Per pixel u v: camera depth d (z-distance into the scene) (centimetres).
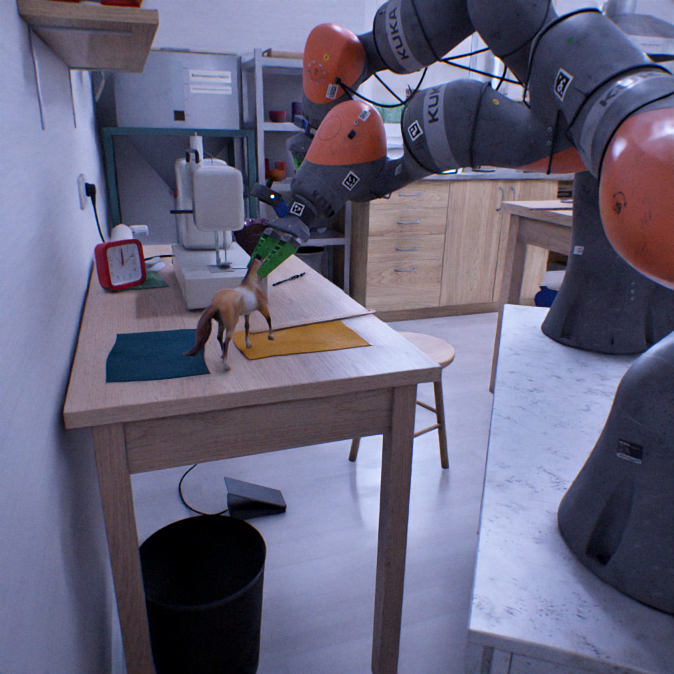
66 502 86.4
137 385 90.2
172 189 317.4
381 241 342.7
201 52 278.4
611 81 68.3
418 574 158.1
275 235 108.5
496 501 70.4
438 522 179.3
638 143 50.7
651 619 53.4
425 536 172.9
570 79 73.4
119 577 96.0
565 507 65.8
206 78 283.6
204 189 122.6
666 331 121.2
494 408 94.2
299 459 211.6
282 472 203.4
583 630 52.1
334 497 190.2
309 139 134.0
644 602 54.9
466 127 89.5
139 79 274.4
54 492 77.3
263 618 142.8
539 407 94.9
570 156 86.6
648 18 392.5
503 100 90.8
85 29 96.2
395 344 109.9
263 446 97.8
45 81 108.7
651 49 374.4
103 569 126.8
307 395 93.0
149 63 273.6
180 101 283.1
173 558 131.3
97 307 128.5
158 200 356.0
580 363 113.5
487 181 352.7
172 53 275.4
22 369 65.2
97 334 111.9
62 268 108.8
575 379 106.1
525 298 390.5
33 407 69.2
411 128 93.4
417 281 359.4
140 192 351.2
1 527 49.9
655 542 54.6
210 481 197.7
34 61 95.3
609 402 97.2
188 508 183.5
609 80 68.6
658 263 48.6
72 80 171.2
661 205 46.4
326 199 102.8
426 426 237.4
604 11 411.5
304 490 193.6
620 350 118.4
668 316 120.6
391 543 113.2
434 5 104.8
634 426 56.6
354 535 172.7
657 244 47.6
